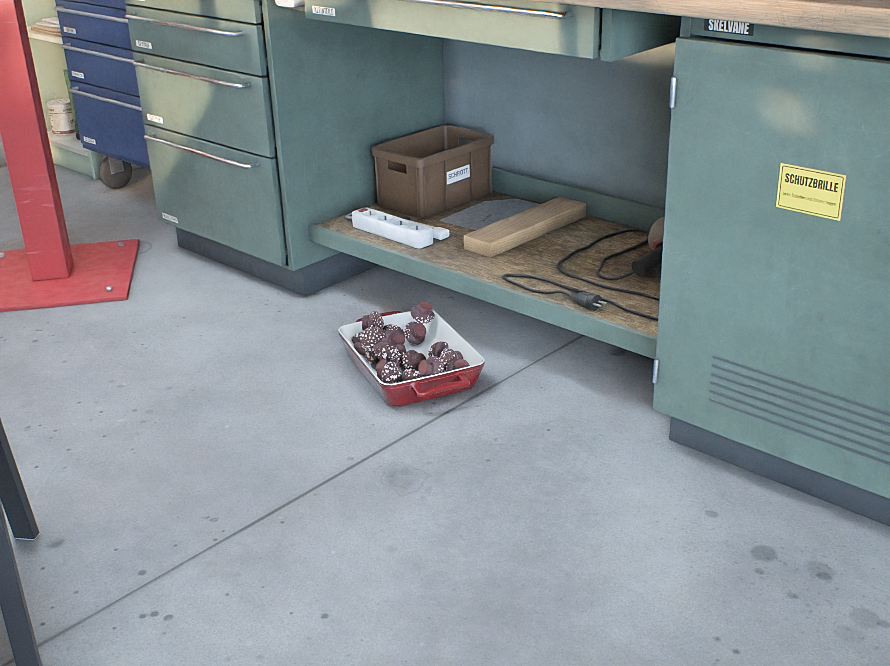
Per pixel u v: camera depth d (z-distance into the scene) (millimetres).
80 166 3958
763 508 1948
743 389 1929
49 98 4124
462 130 2998
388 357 2399
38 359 2585
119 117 3455
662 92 2594
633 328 2198
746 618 1686
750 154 1760
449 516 1955
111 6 3263
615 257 2550
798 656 1607
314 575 1814
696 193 1856
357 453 2159
